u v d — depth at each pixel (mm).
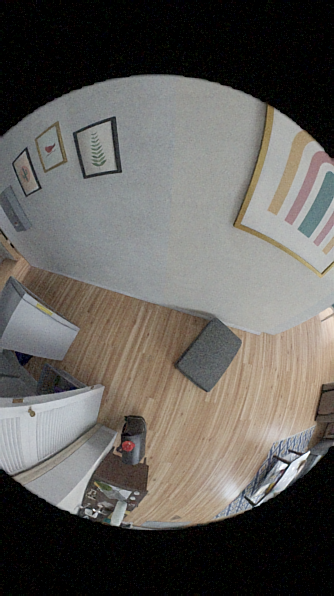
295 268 480
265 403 931
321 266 338
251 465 484
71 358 1227
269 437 668
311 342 1178
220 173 315
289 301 696
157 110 121
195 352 1092
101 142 260
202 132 184
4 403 160
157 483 527
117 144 275
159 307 1511
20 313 612
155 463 703
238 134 136
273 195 273
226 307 1105
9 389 614
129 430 643
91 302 1543
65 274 1692
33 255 1491
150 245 797
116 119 158
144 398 1075
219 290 945
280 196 257
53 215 718
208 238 614
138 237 766
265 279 665
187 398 1068
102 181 464
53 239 1005
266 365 1148
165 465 686
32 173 338
